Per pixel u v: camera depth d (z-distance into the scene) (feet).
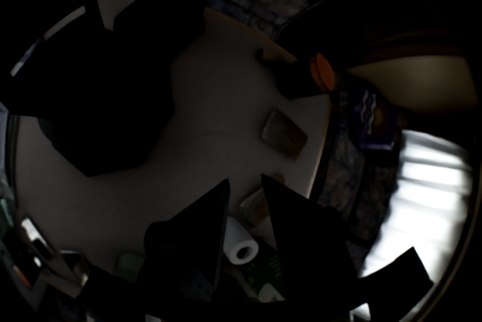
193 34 0.613
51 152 0.428
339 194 2.605
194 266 0.182
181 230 0.183
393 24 1.063
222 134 0.767
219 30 0.686
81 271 0.475
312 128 1.000
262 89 0.821
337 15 2.223
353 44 1.968
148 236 0.179
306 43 3.454
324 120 1.047
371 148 2.307
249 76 0.783
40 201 0.389
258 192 0.852
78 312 0.707
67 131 0.294
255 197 0.848
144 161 0.643
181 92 0.669
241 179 0.834
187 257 0.172
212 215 0.272
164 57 0.584
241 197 0.847
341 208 2.699
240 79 0.767
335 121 2.429
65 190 0.479
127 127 0.566
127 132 0.572
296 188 1.001
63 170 0.471
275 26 1.750
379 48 1.559
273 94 0.851
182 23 0.473
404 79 1.482
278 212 0.229
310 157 1.020
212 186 0.778
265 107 0.840
